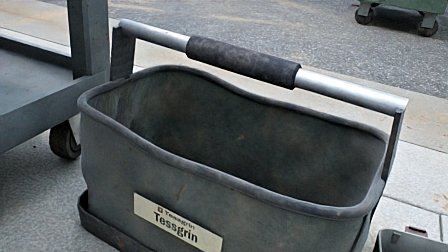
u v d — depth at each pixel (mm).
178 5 2097
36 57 766
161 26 1700
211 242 445
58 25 1565
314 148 598
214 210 431
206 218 441
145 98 657
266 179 669
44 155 756
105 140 489
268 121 621
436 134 1059
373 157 534
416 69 1541
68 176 708
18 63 745
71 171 721
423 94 1306
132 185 489
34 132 576
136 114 652
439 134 1061
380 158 522
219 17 1956
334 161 580
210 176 411
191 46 486
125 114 625
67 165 736
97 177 524
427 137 1033
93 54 648
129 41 568
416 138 1018
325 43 1737
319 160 598
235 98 632
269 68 442
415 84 1385
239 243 432
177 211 466
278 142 622
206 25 1794
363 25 2142
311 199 633
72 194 666
